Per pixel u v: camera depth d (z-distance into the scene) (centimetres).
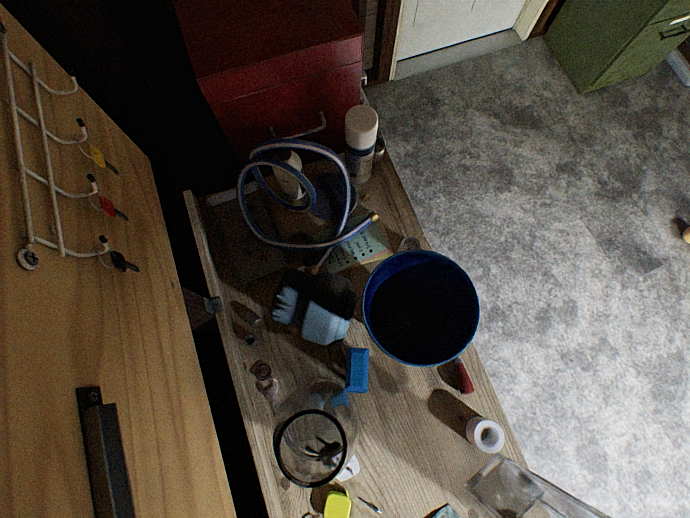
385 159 87.4
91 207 39.3
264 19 63.4
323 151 69.4
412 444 70.3
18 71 34.8
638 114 204.3
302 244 76.0
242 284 78.7
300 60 63.6
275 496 65.0
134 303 41.3
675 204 189.2
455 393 72.9
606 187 191.5
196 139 165.5
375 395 72.7
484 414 71.9
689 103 206.6
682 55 209.5
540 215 186.8
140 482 31.8
